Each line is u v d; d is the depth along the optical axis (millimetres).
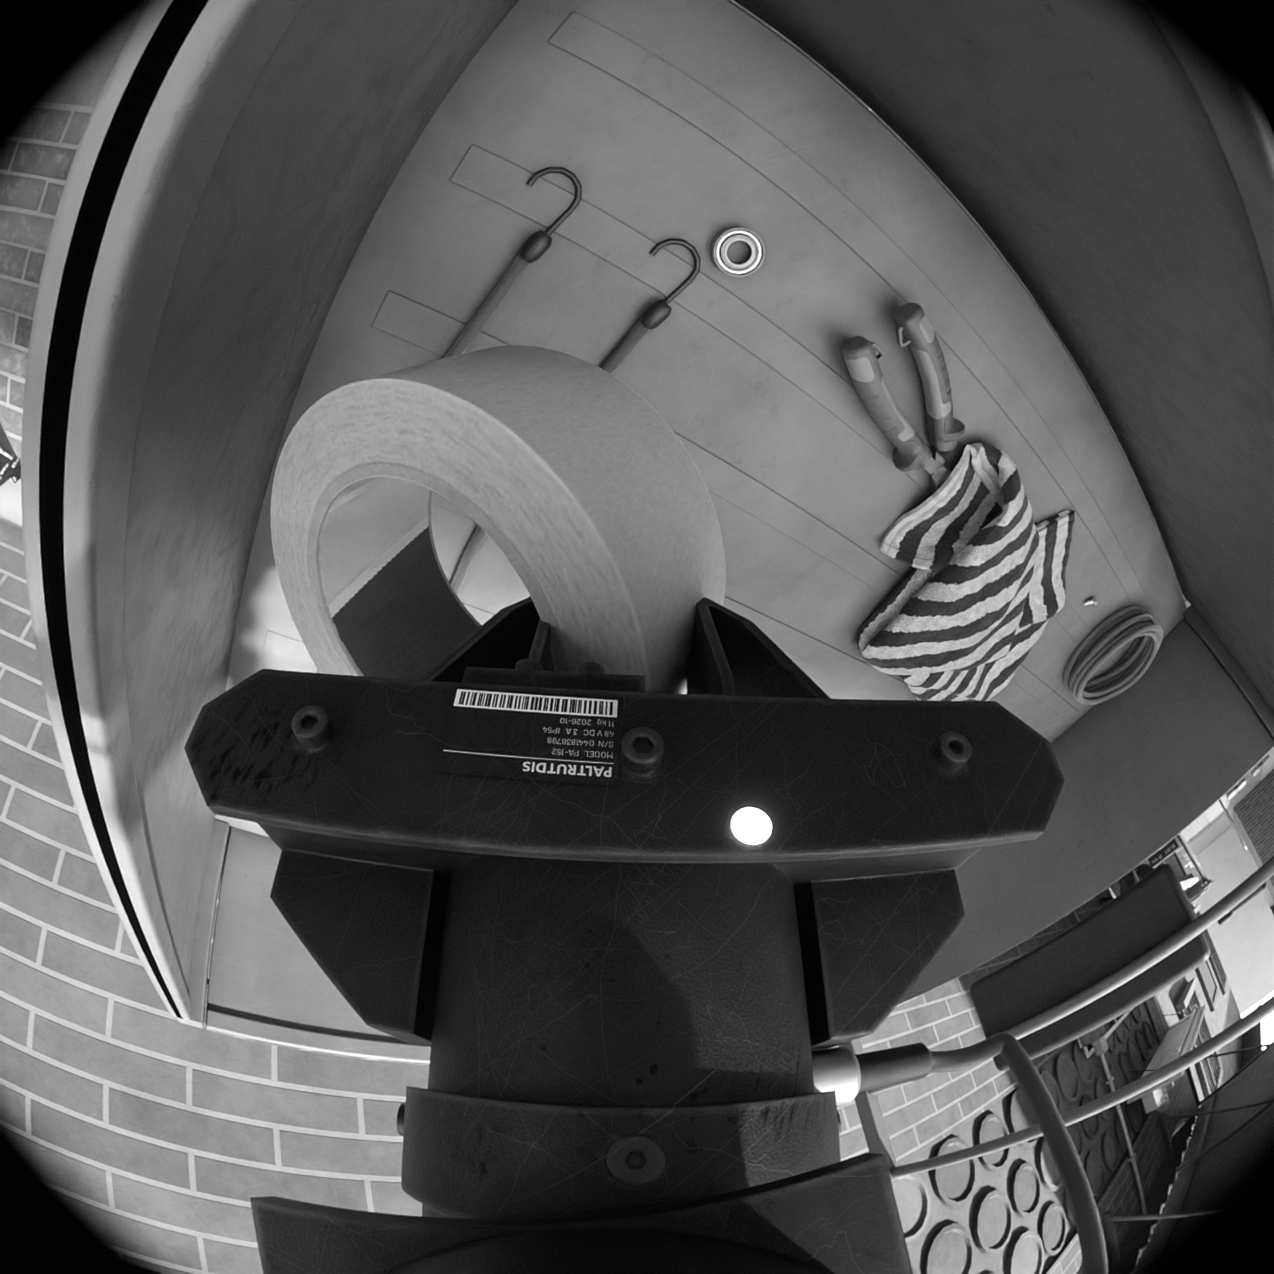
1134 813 674
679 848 58
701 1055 57
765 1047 61
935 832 61
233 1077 498
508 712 68
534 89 217
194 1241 279
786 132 251
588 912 68
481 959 68
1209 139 73
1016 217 254
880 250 306
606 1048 56
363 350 303
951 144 228
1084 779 765
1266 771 5742
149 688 190
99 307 60
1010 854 832
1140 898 624
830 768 66
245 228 107
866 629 539
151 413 109
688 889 72
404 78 138
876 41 169
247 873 590
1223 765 568
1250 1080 1472
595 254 292
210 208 82
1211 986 3609
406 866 85
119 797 151
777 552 467
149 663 182
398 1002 70
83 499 82
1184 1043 1637
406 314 293
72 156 350
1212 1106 1617
